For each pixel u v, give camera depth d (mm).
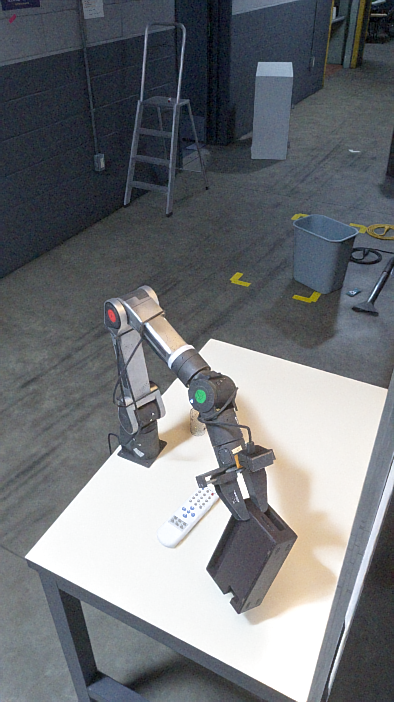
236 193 4822
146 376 1202
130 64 4157
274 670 926
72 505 1199
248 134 6308
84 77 3765
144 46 4133
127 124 4330
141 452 1281
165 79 4615
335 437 1359
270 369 1578
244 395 1487
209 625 986
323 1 7302
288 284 3527
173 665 1669
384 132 6328
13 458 2343
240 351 1648
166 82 4640
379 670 1655
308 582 1051
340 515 1174
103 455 2353
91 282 3563
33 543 2010
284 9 6299
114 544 1120
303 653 947
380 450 527
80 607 1254
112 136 4208
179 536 1112
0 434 2458
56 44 3466
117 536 1135
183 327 3138
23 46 3249
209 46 5476
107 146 4189
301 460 1299
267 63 5668
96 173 4163
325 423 1399
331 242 3184
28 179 3574
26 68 3312
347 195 4765
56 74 3535
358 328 3119
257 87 5198
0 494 2190
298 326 3139
